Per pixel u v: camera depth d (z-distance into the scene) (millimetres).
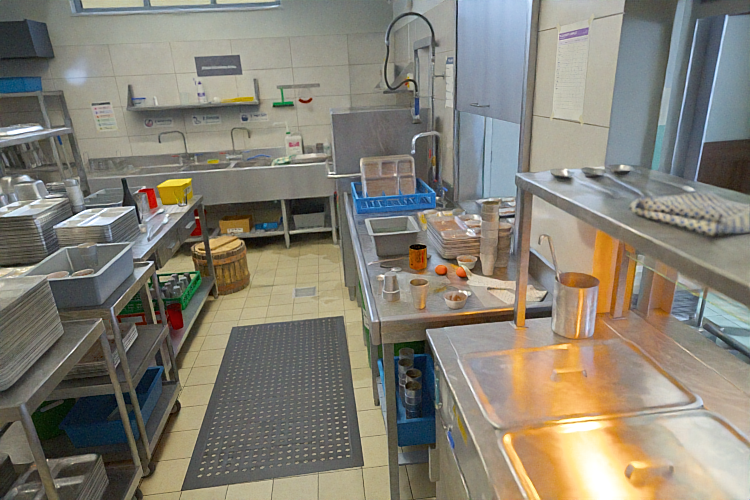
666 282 1581
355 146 3406
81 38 4791
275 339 3314
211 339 3378
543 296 1762
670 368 1302
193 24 4847
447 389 1415
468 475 1249
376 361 2501
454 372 1332
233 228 5050
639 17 1310
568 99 1616
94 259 2066
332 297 3922
